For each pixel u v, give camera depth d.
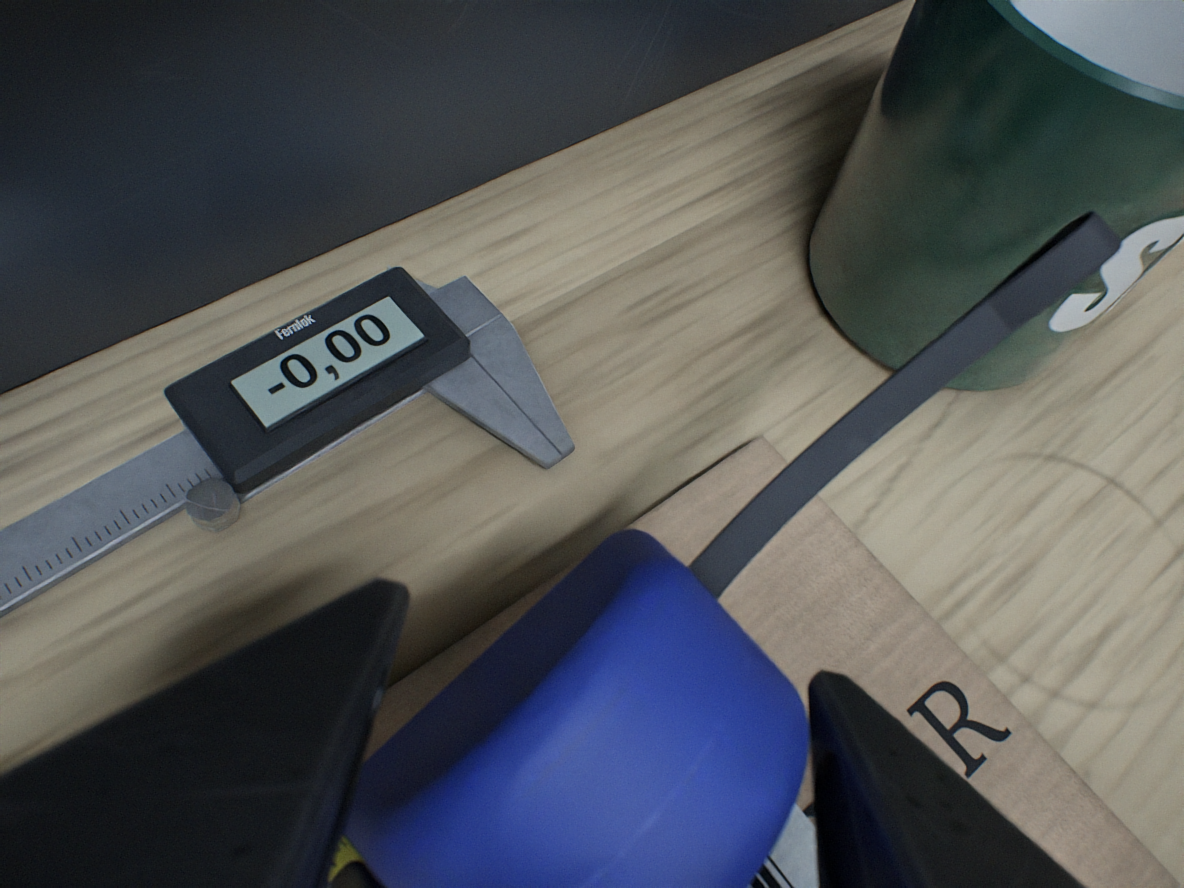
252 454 0.185
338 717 0.071
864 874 0.078
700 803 0.078
